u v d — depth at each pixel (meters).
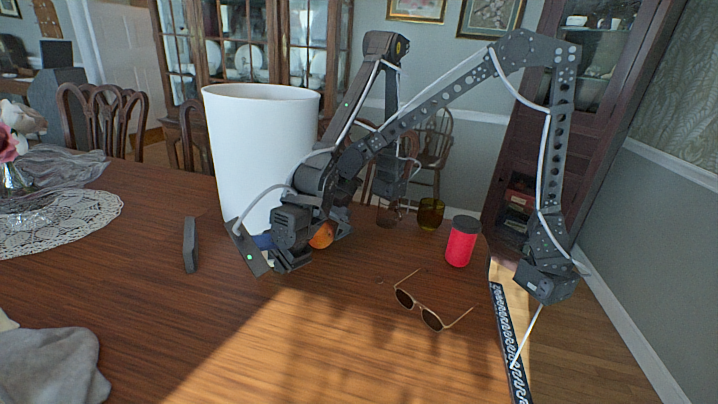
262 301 0.620
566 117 0.568
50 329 0.498
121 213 0.867
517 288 1.901
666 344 1.352
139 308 0.576
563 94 0.555
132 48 3.204
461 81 0.605
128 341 0.512
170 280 0.649
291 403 0.447
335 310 0.615
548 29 1.558
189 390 0.450
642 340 1.473
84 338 0.480
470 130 2.319
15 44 2.911
